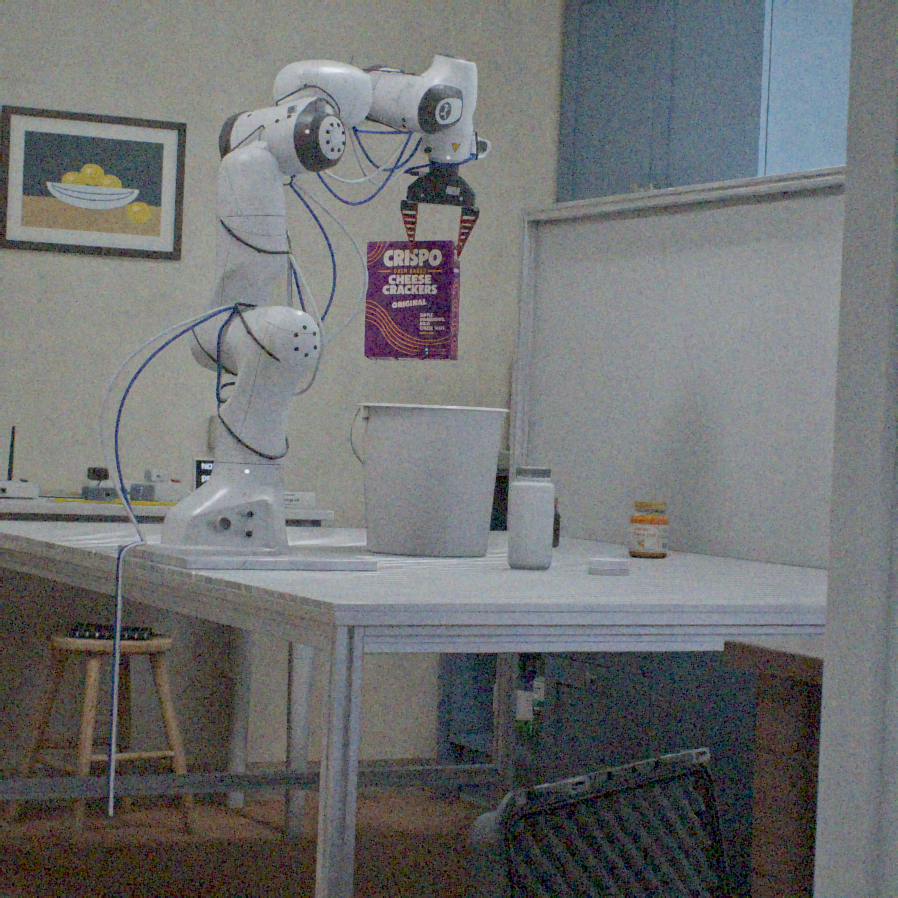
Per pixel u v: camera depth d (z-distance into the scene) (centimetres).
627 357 483.0
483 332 613.2
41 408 562.9
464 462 406.6
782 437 432.6
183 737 580.5
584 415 497.9
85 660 569.2
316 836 541.8
